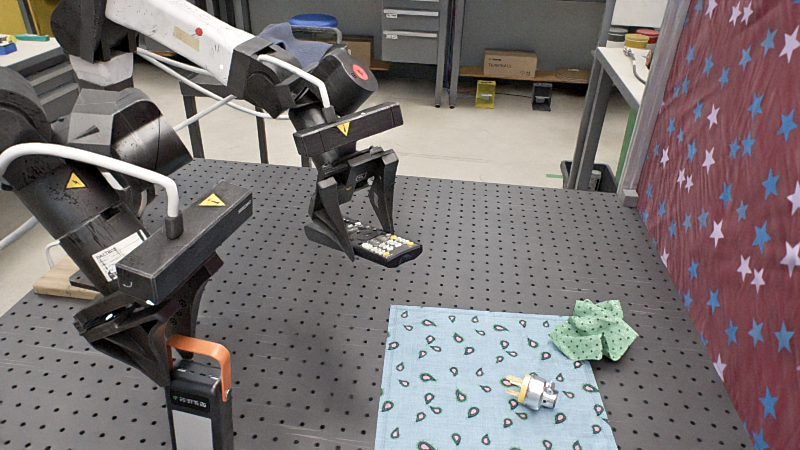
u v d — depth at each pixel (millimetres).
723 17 845
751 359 685
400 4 3910
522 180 3229
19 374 725
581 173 2523
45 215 408
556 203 1168
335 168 648
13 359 747
